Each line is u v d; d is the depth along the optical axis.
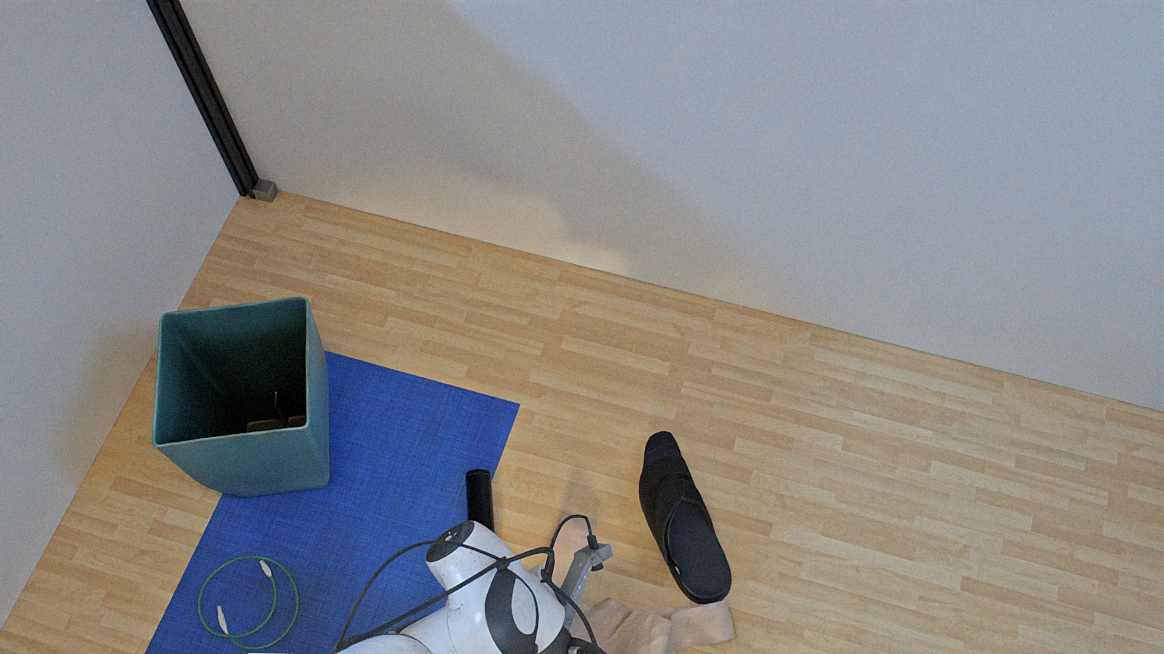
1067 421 1.807
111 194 1.679
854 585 1.691
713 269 1.849
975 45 1.305
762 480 1.771
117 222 1.710
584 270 1.955
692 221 1.755
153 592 1.706
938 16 1.286
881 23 1.319
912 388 1.839
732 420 1.819
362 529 1.745
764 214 1.687
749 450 1.795
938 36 1.310
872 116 1.450
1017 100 1.356
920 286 1.722
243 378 1.754
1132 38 1.234
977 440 1.795
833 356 1.869
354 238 1.995
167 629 1.679
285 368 1.747
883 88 1.404
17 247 1.512
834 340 1.883
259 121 1.877
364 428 1.823
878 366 1.859
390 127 1.781
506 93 1.627
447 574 1.337
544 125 1.663
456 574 1.332
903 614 1.669
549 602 1.420
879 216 1.612
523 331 1.902
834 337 1.885
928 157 1.483
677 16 1.404
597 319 1.910
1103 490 1.752
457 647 1.292
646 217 1.782
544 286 1.942
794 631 1.661
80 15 1.517
